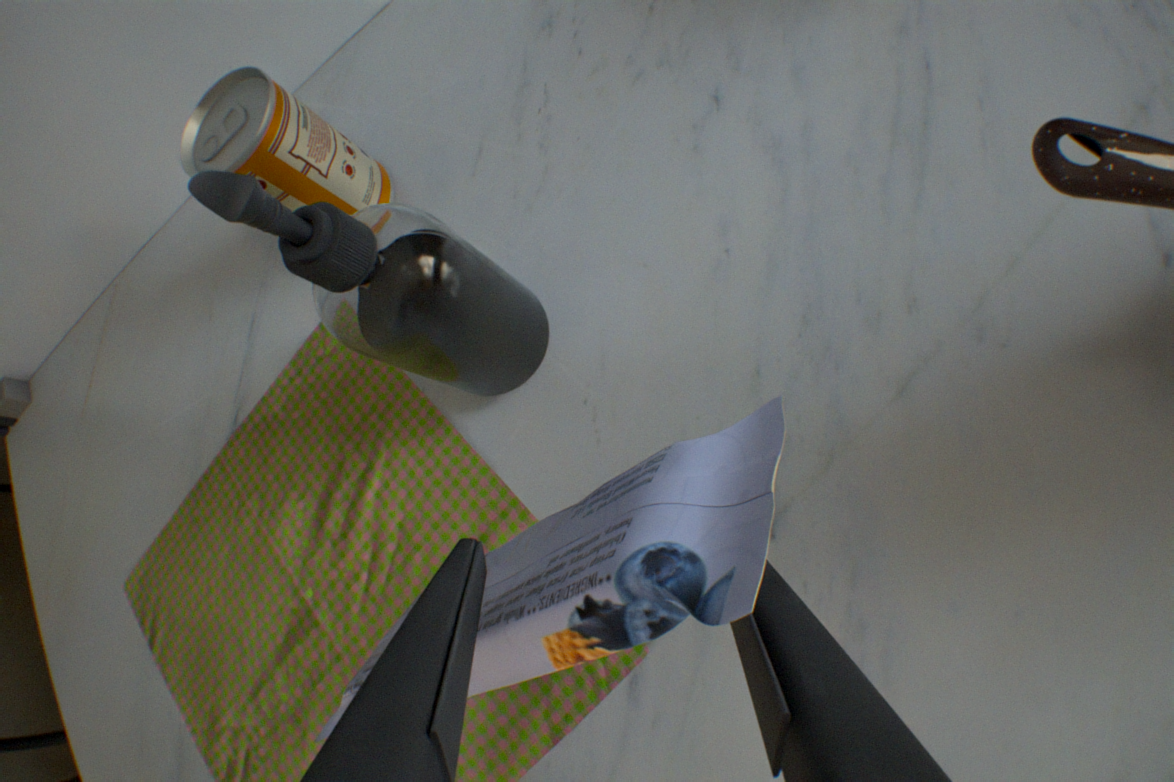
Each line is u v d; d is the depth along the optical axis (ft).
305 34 1.463
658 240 1.100
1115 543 0.760
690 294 1.057
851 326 0.951
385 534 1.171
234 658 1.248
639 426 1.040
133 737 1.322
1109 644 0.736
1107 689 0.724
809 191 1.020
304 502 1.261
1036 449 0.822
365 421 1.247
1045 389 0.833
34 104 1.216
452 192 1.295
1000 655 0.785
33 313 1.629
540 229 1.196
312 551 1.228
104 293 1.716
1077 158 0.873
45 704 4.682
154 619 1.361
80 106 1.287
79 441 1.617
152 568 1.396
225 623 1.276
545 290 1.163
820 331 0.966
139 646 1.368
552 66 1.273
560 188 1.199
